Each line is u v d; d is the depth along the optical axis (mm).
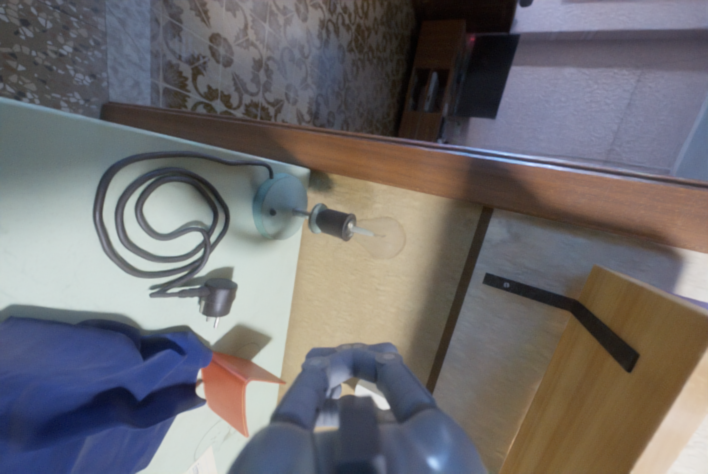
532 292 325
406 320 420
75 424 212
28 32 560
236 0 929
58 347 188
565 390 275
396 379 149
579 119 2306
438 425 100
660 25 1932
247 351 422
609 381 215
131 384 262
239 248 345
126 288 237
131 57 719
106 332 214
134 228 229
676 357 163
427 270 393
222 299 298
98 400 235
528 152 2506
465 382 393
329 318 488
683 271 273
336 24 1450
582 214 293
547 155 2445
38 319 183
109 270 221
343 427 83
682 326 166
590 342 257
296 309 520
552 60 2327
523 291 329
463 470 89
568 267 316
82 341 200
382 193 407
